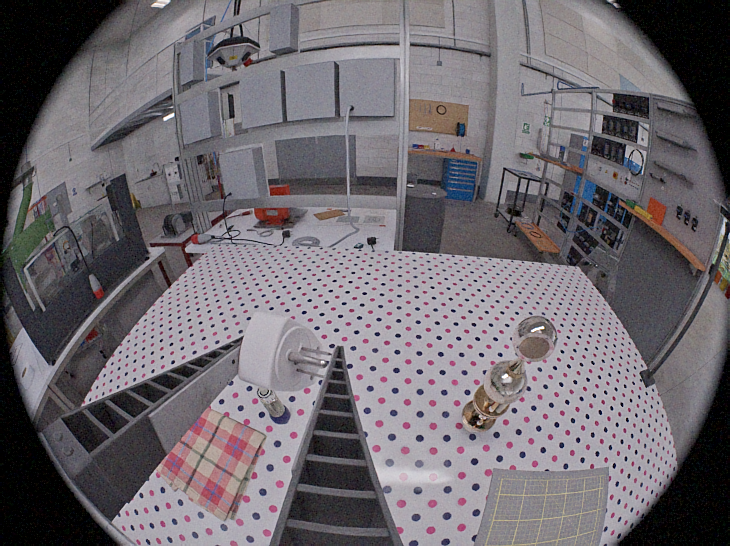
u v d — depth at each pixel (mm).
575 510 165
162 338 521
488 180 4097
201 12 2411
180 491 221
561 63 2588
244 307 647
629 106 775
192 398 70
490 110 3562
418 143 4350
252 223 1444
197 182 1223
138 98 3680
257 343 112
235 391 429
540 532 160
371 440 365
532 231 2654
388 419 399
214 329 570
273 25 595
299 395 437
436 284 736
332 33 3151
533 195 4488
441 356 517
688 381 639
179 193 3085
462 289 714
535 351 225
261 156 1030
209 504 217
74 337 536
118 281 919
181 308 629
